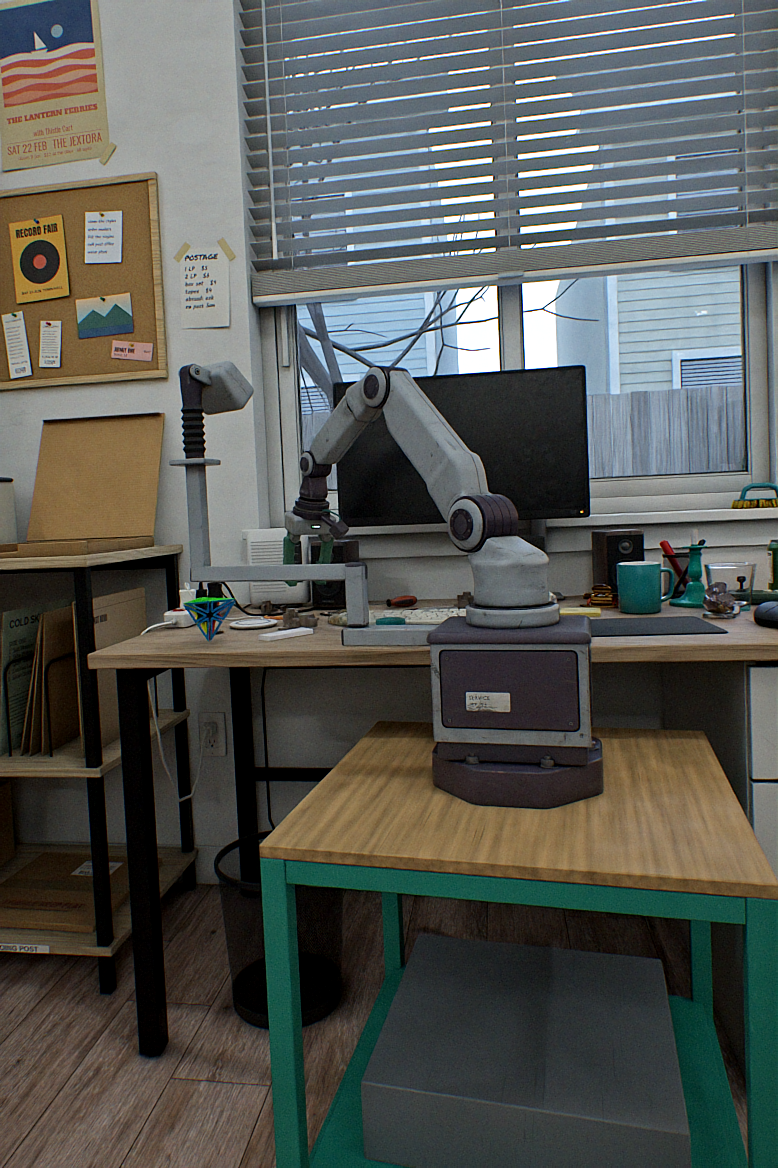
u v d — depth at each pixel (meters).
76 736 1.840
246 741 1.985
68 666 1.791
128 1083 1.367
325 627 1.553
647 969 1.204
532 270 1.927
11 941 1.660
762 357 1.956
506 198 1.920
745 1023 0.802
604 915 1.853
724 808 0.957
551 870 0.823
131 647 1.412
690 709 1.595
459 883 0.852
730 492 1.946
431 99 1.947
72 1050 1.459
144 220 2.033
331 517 1.482
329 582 1.821
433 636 1.024
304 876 0.900
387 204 2.008
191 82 2.005
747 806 1.244
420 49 1.956
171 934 1.853
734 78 1.831
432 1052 1.041
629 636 1.296
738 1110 1.248
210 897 2.025
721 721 1.373
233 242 2.010
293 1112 0.919
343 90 1.973
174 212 2.030
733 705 1.298
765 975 0.773
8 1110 1.316
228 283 2.015
